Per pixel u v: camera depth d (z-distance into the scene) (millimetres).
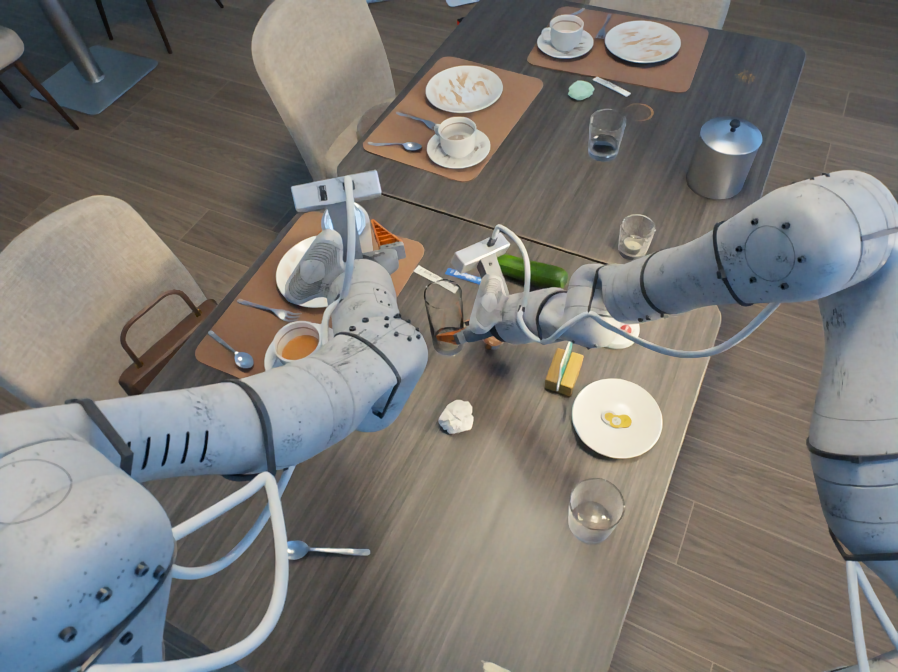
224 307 1249
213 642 900
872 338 500
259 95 2922
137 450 351
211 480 1042
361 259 691
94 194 2603
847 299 519
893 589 535
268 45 1667
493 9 1811
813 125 2560
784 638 1520
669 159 1408
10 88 3092
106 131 2842
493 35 1735
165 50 3196
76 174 2684
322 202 652
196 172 2640
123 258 1398
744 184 1349
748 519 1686
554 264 1257
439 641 882
